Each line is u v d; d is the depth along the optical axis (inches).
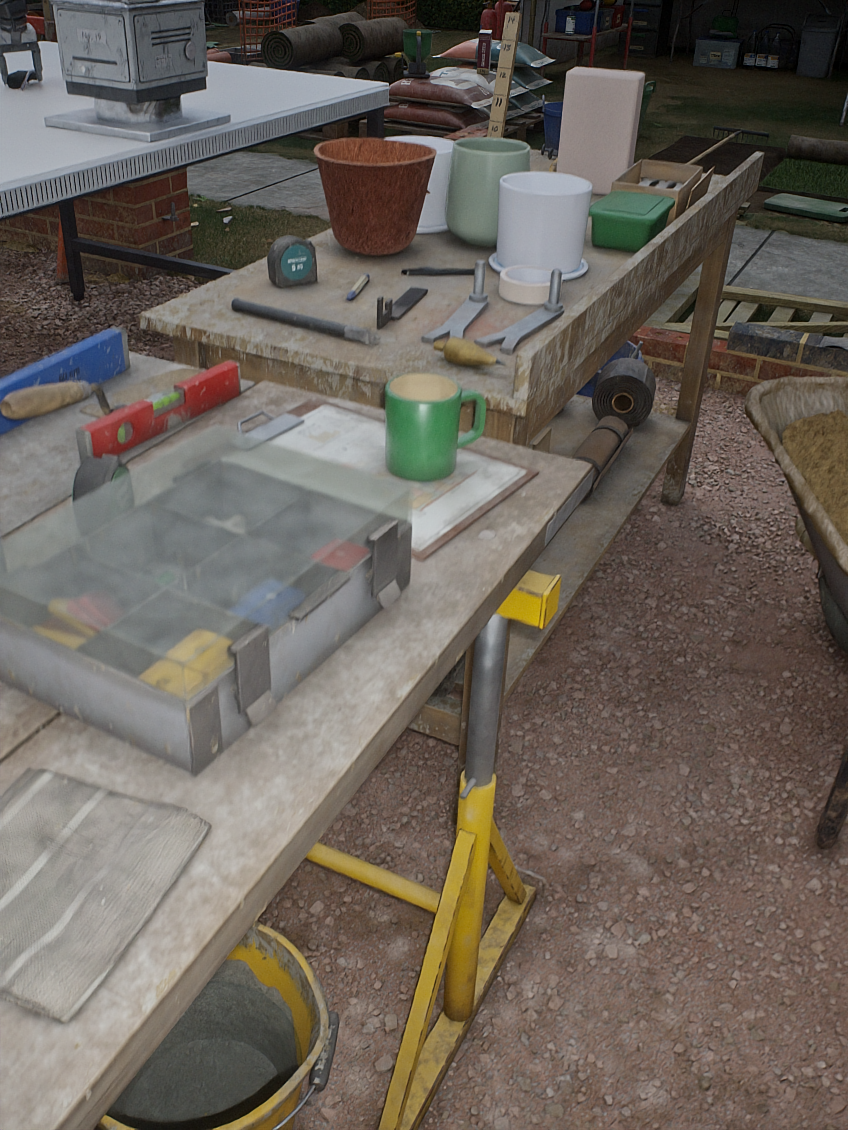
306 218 195.19
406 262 70.43
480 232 72.49
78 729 31.76
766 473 116.26
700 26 408.95
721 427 125.58
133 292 158.35
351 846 69.20
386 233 69.43
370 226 68.93
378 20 271.60
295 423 49.44
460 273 68.43
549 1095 55.25
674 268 73.46
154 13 87.34
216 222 190.55
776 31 397.82
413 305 63.14
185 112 96.83
